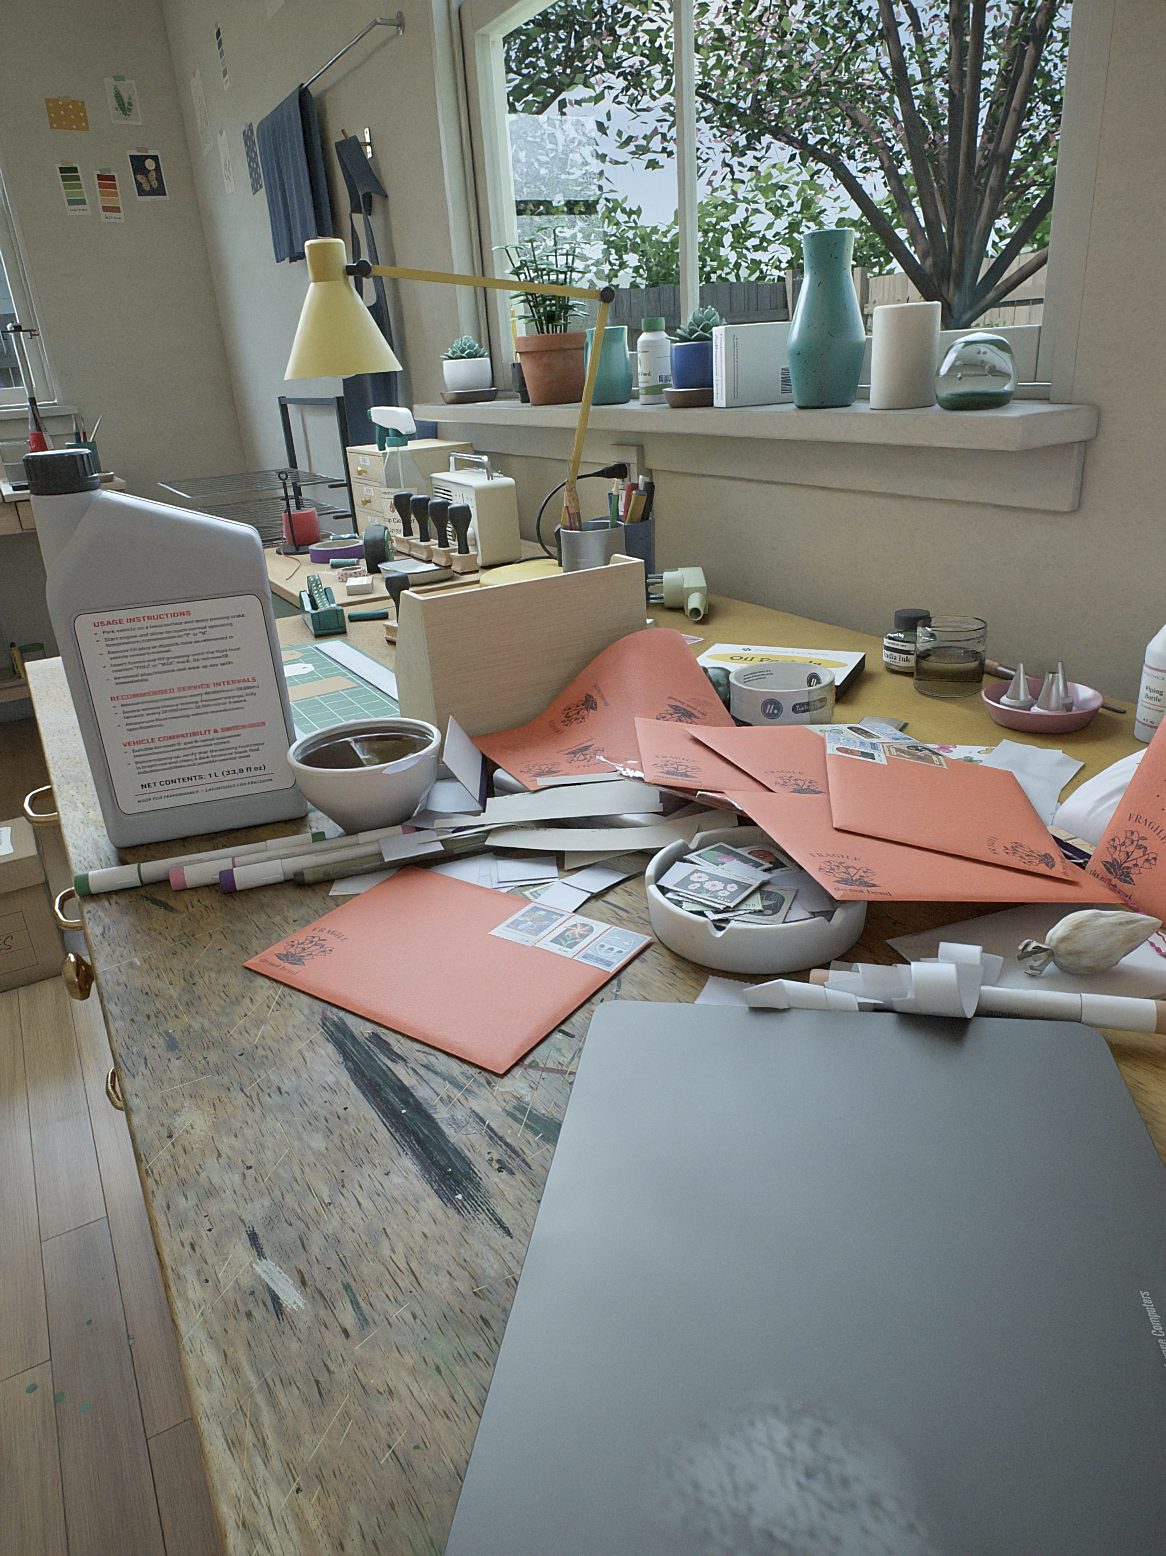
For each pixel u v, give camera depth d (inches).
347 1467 12.02
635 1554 10.37
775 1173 14.96
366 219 80.62
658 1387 12.01
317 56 86.06
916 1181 14.64
